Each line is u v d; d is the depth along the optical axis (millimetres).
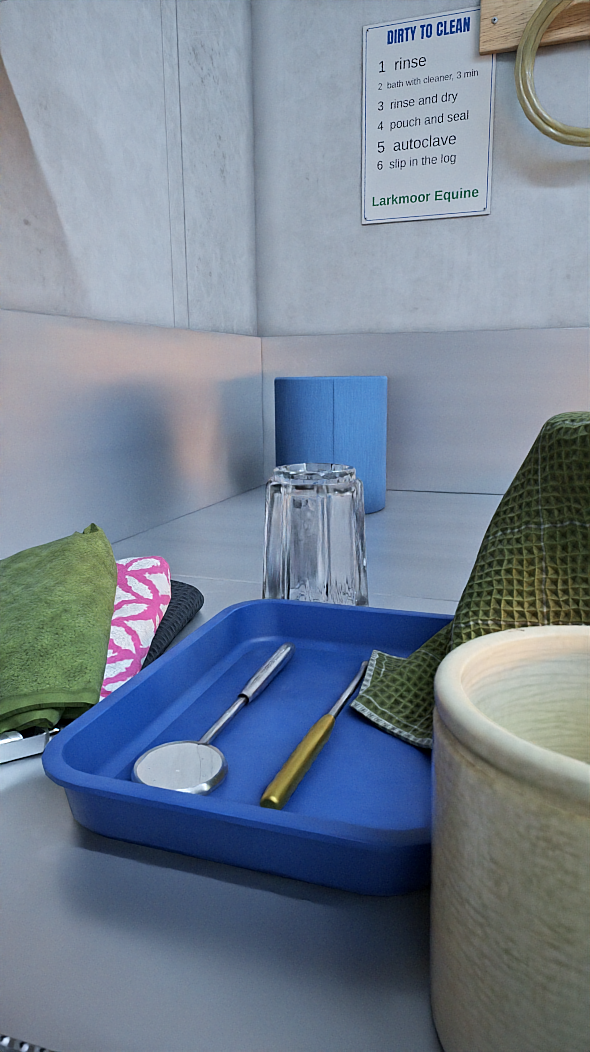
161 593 545
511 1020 191
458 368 1207
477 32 1111
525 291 1162
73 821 342
